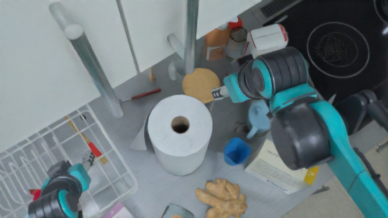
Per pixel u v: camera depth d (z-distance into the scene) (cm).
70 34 23.7
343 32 122.4
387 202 43.1
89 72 28.5
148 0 32.8
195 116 81.7
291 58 52.0
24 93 33.3
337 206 188.7
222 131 109.9
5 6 24.1
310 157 48.4
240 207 99.4
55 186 70.2
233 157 107.2
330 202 189.1
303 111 49.3
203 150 84.5
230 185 102.7
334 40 121.2
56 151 105.6
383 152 199.1
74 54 32.9
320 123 48.2
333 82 116.4
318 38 121.2
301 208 187.4
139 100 111.7
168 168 97.0
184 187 104.0
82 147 106.3
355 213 188.1
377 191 43.8
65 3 27.0
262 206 103.5
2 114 34.1
